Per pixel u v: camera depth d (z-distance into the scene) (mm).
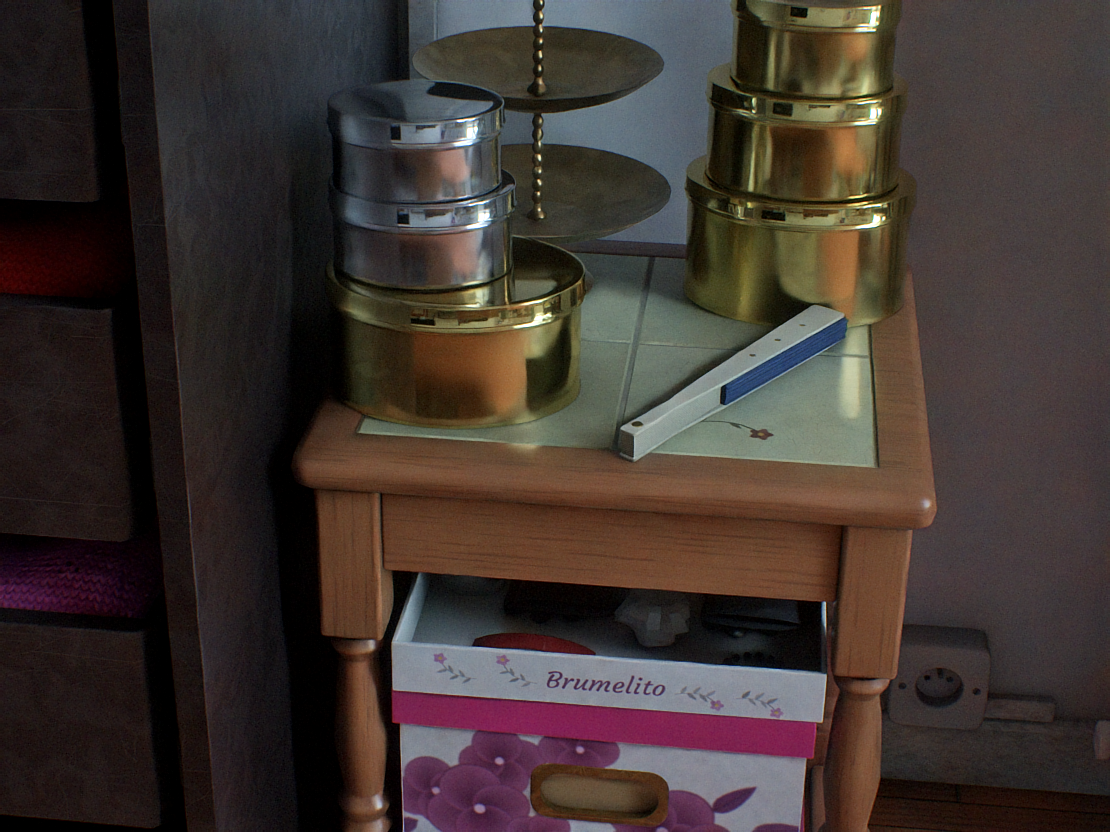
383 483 1153
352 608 1209
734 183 1306
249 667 1160
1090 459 1581
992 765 1708
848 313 1319
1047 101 1454
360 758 1263
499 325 1154
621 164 1408
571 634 1290
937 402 1575
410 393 1176
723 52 1467
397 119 1132
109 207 1064
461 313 1147
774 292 1313
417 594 1293
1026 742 1694
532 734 1243
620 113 1498
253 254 1109
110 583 1111
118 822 1130
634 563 1177
